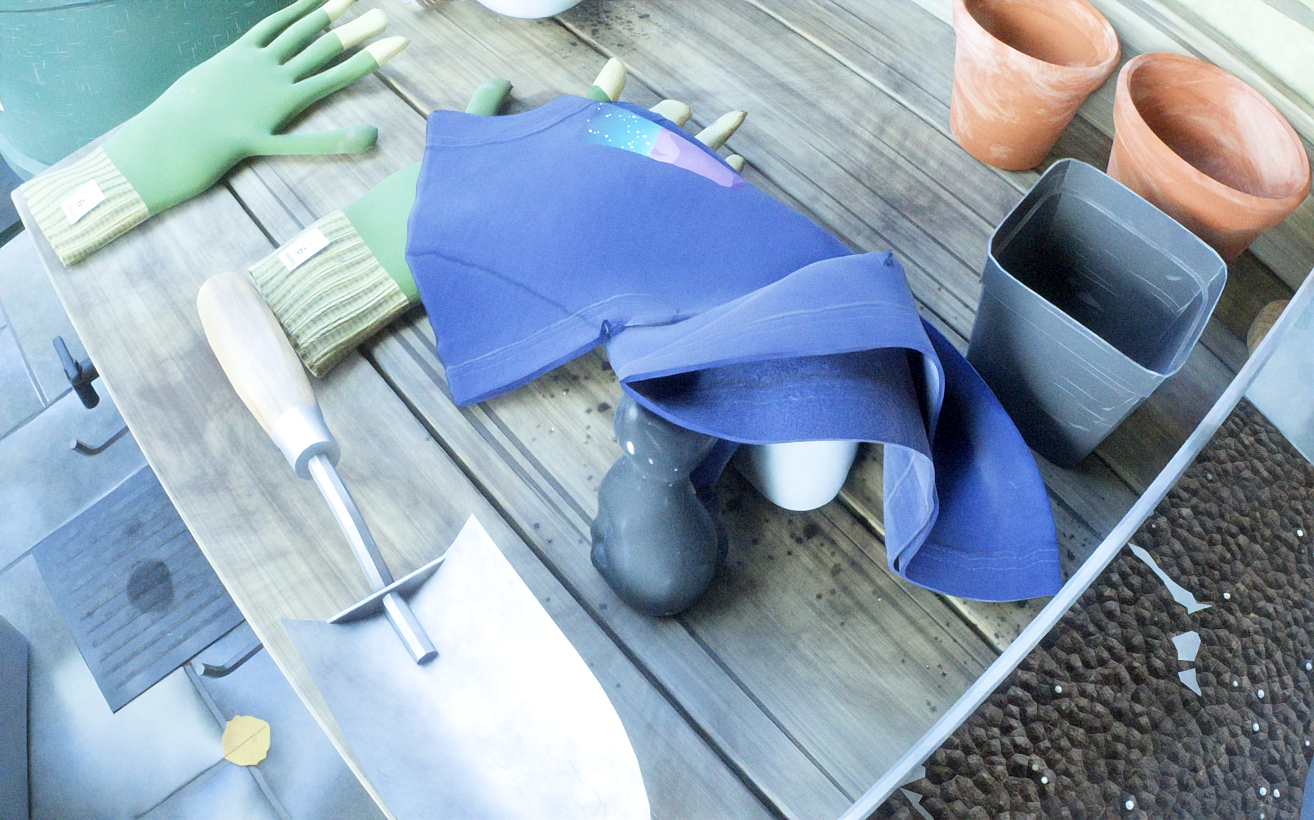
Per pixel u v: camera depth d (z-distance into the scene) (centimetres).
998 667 28.7
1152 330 43.0
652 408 29.1
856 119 54.9
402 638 37.1
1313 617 39.2
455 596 37.8
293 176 50.7
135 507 136.9
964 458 42.2
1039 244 44.2
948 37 60.2
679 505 34.5
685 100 54.9
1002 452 39.2
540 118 48.0
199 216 49.1
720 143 50.3
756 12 60.1
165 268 47.2
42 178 48.2
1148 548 41.0
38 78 62.1
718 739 36.5
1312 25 44.0
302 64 54.1
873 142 54.0
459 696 35.8
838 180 52.1
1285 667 37.9
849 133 54.2
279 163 51.2
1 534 133.3
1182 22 47.2
